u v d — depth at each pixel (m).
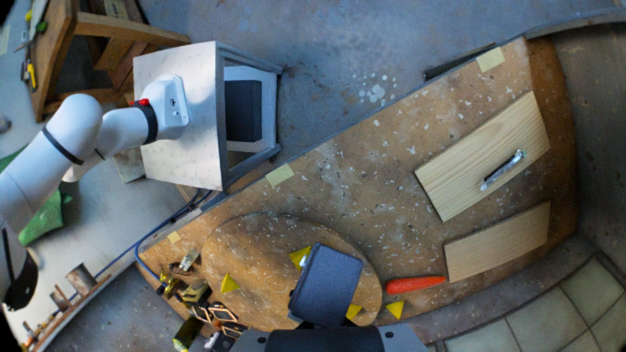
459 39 0.912
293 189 0.441
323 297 0.174
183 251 0.577
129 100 1.010
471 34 0.889
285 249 0.440
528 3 0.729
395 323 0.540
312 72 1.096
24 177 0.150
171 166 0.673
